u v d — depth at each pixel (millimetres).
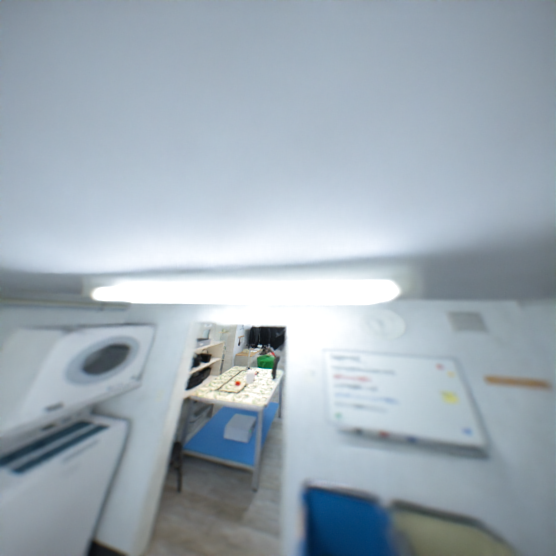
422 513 831
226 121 116
